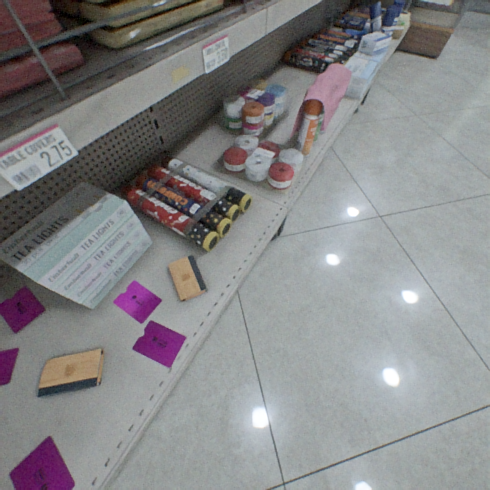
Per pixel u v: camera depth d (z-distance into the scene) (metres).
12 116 0.177
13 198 0.458
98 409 0.392
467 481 0.481
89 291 0.454
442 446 0.510
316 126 0.678
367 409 0.542
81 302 0.447
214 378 0.568
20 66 0.188
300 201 0.891
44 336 0.452
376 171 0.996
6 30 0.170
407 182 0.963
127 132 0.607
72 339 0.450
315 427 0.522
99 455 0.361
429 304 0.683
